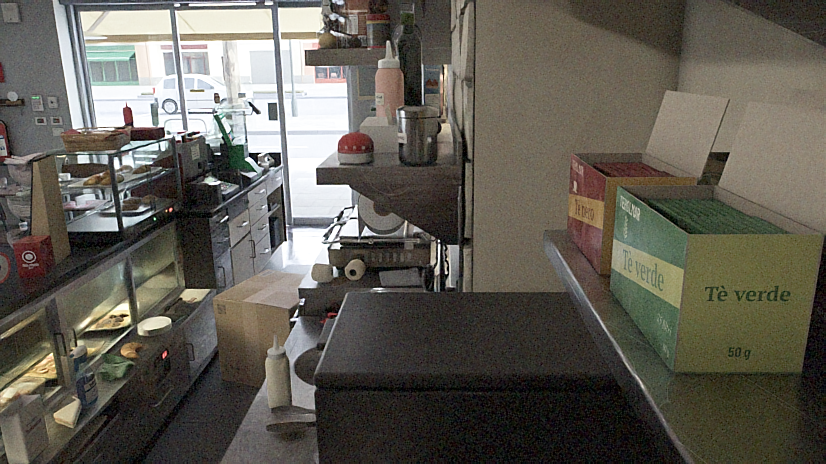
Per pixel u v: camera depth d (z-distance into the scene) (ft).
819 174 1.059
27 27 20.248
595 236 1.604
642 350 1.163
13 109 20.982
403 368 2.301
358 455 2.350
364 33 8.849
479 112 3.006
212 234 12.025
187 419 10.351
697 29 2.716
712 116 1.503
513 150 3.050
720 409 0.966
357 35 8.887
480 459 2.337
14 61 20.554
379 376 2.263
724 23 2.459
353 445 2.339
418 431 2.313
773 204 1.171
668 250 1.095
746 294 1.034
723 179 1.380
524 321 2.698
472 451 2.329
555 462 2.330
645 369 1.092
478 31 2.907
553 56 2.926
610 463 2.323
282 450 4.812
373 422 2.309
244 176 14.516
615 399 2.252
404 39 4.895
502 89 2.974
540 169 3.070
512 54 2.929
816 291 1.273
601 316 1.320
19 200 8.484
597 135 3.017
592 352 2.405
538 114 2.999
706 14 2.624
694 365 1.072
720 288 1.033
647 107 2.974
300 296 7.295
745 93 2.294
